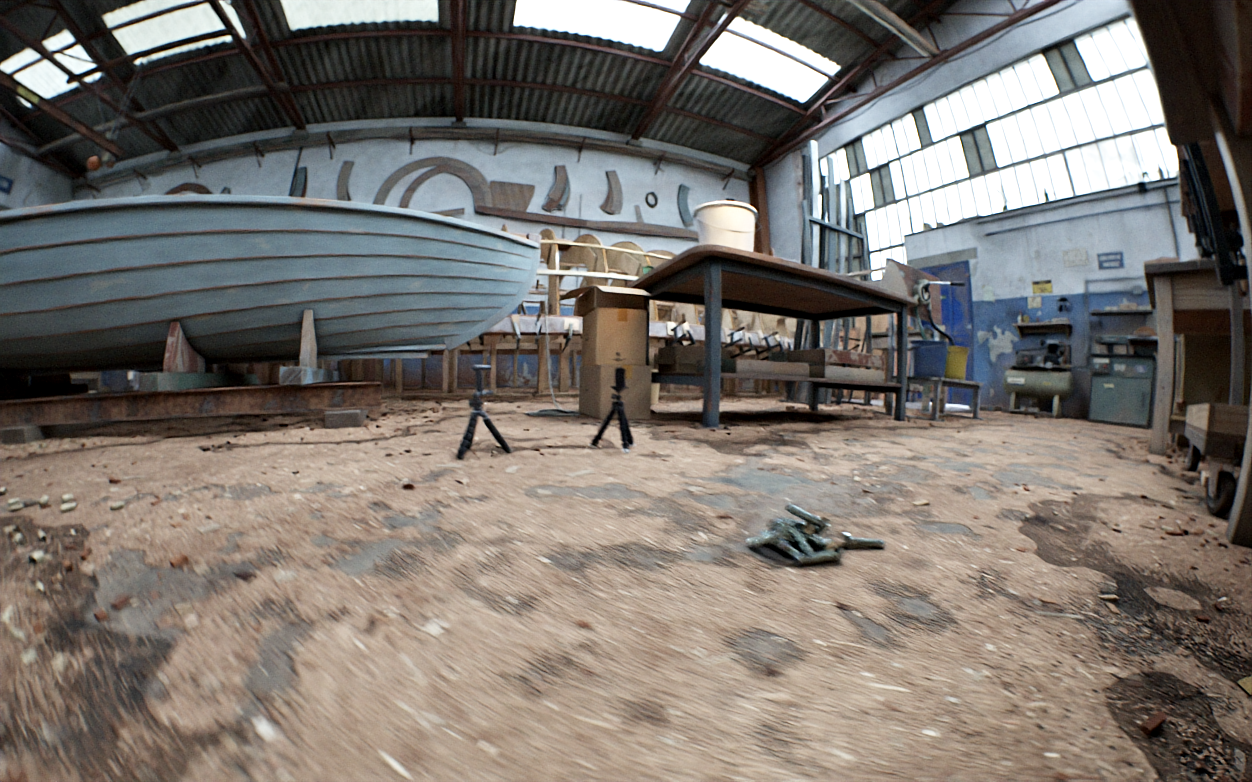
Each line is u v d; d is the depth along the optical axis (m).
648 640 0.277
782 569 0.390
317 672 0.189
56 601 0.123
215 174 4.382
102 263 0.642
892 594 0.308
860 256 5.824
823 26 3.609
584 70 5.002
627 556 0.437
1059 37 1.449
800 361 1.976
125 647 0.129
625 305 1.902
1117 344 1.908
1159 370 0.679
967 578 0.306
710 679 0.227
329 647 0.219
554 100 5.711
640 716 0.194
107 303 0.723
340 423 1.242
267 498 0.511
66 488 0.332
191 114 3.365
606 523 0.542
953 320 4.104
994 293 3.433
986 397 3.701
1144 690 0.084
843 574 0.363
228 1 1.833
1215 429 0.235
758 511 0.587
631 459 0.979
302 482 0.624
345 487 0.625
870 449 1.115
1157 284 0.635
